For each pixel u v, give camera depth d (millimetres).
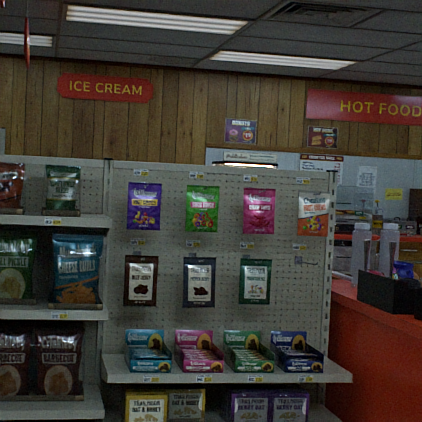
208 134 7614
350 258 7159
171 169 3212
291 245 3328
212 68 7518
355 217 7282
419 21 4994
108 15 5241
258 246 3300
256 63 7012
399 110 7963
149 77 7477
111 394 3209
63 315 2816
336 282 3786
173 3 4828
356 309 3199
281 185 3307
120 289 3196
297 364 3013
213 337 3281
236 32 5584
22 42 6504
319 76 7671
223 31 5600
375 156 7938
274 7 4776
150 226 3039
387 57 6405
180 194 3226
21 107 7261
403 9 4682
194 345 3148
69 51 6924
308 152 7799
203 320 3269
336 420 3130
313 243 3347
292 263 3333
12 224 3101
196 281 3078
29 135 7287
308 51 6309
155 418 2893
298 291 3344
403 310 2903
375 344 3055
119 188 3176
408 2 4502
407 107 7978
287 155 7770
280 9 5101
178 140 7560
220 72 7590
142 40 6184
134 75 7449
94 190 3157
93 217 2894
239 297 3127
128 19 5341
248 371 2977
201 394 2997
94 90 7368
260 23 5297
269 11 4894
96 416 2836
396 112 7958
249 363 2976
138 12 5099
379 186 7973
